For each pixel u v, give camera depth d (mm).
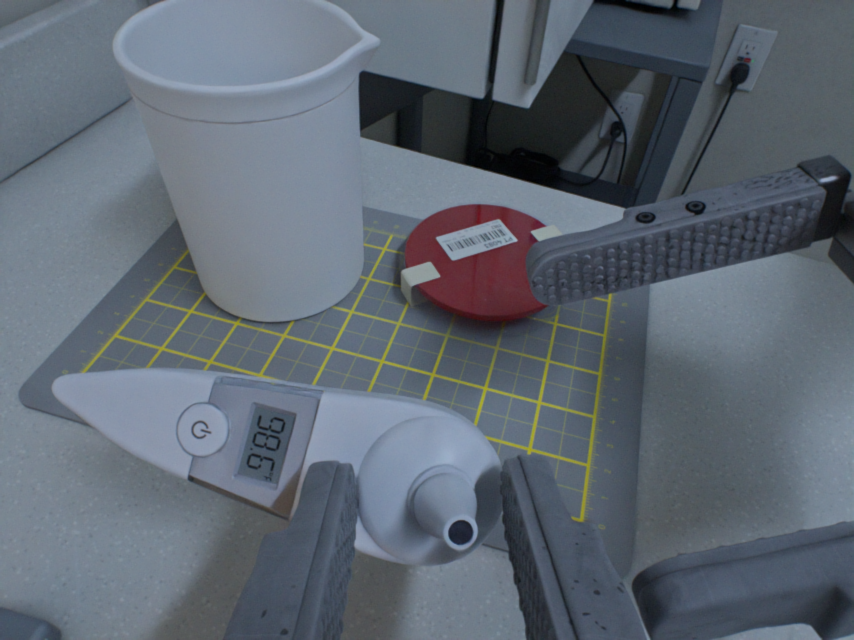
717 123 1224
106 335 290
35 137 378
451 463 165
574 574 113
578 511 242
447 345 297
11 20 365
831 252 216
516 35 367
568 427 268
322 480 147
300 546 123
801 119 1183
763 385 292
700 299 330
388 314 308
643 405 281
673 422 276
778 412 282
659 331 313
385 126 952
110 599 214
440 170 400
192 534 231
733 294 334
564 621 103
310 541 124
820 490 256
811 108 1163
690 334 312
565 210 378
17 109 362
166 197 367
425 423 169
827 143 1195
